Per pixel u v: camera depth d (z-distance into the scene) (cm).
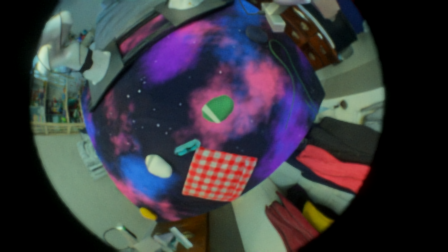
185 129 33.8
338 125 20.4
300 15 55.6
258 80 35.7
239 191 29.2
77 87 73.9
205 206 28.8
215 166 30.4
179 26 38.3
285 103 34.4
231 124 33.8
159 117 34.4
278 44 38.1
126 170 31.0
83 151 51.6
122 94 35.7
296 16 61.3
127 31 36.1
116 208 41.3
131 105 35.0
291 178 47.2
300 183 35.7
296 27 73.2
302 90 35.0
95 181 48.0
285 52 37.5
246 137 33.1
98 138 32.9
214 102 29.9
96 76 29.0
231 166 30.3
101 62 28.8
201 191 28.8
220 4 36.3
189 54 37.3
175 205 28.8
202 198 29.6
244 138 33.1
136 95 35.5
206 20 39.9
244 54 37.2
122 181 29.8
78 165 37.1
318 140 30.7
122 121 34.2
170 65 36.8
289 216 11.7
